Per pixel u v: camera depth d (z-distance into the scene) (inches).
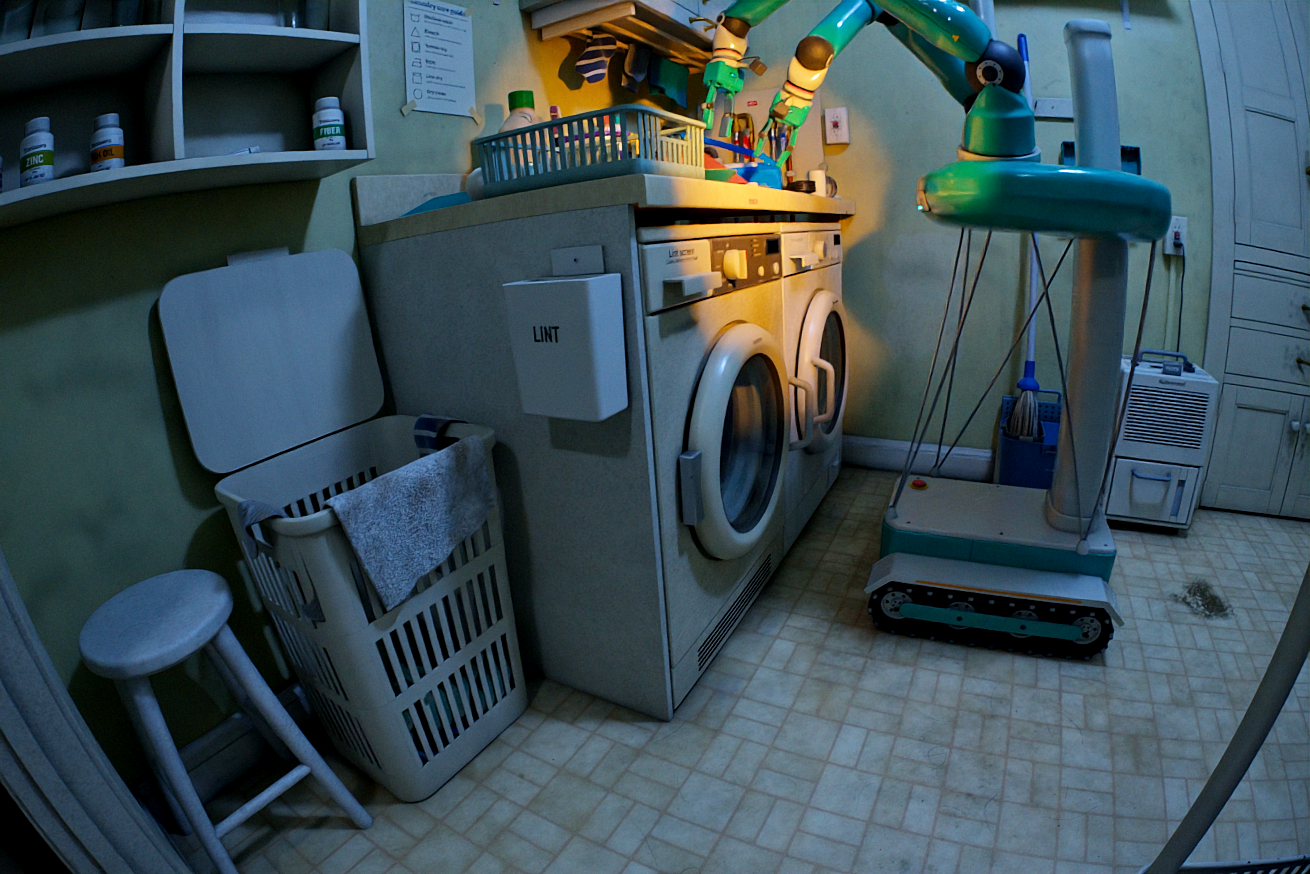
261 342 35.30
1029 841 27.63
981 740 36.19
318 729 41.51
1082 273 39.13
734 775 36.83
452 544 34.41
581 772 37.99
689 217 68.50
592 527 39.27
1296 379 48.14
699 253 37.55
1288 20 31.96
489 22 49.40
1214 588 45.16
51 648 24.25
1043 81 55.74
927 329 73.57
